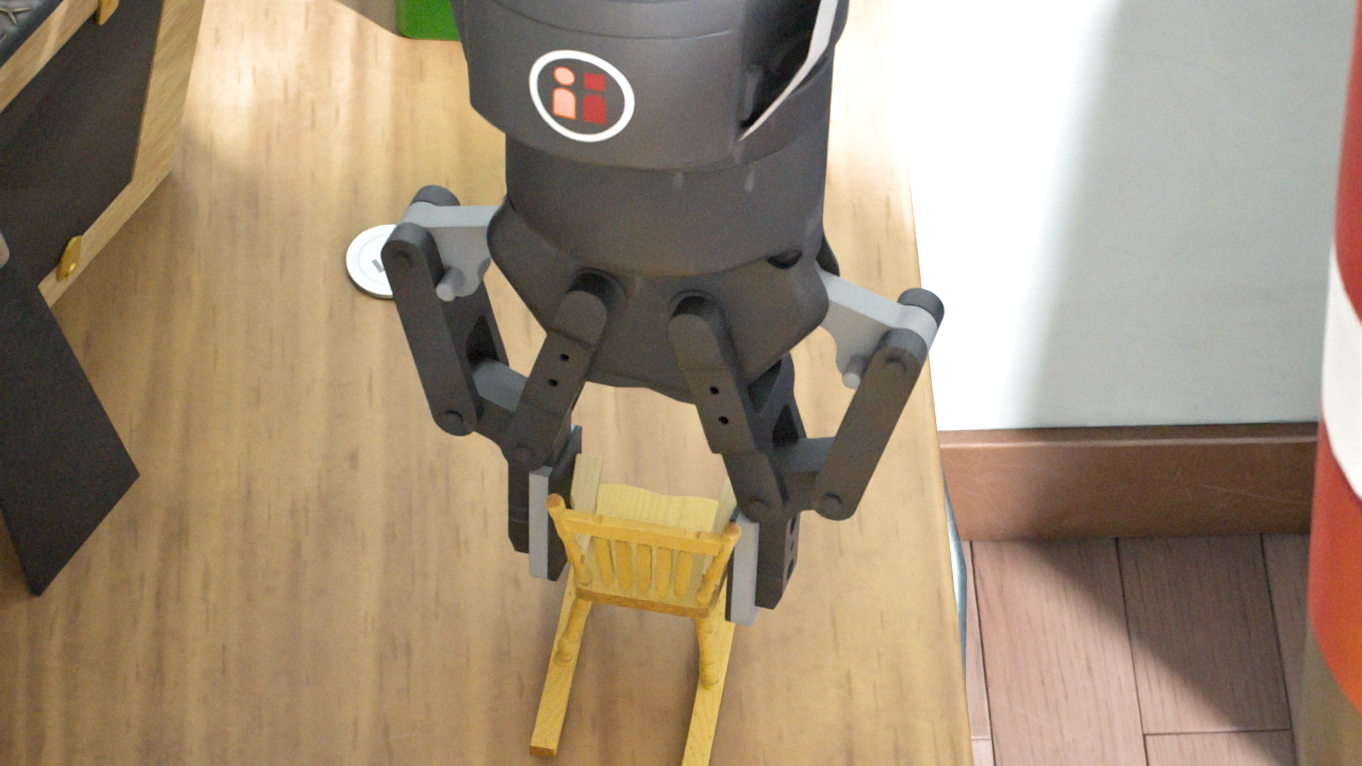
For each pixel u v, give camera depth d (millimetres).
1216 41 1558
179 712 940
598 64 757
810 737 953
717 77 764
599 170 813
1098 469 1817
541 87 766
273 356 1004
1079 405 1788
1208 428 1808
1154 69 1571
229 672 948
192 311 1010
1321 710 594
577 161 814
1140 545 1874
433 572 970
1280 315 1737
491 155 1048
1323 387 568
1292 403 1803
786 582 922
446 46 1069
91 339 1001
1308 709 606
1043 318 1723
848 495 887
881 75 1077
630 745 947
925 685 964
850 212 1048
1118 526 1864
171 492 977
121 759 931
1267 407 1804
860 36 1085
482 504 983
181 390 995
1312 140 1623
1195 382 1780
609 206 818
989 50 1551
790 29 793
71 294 1009
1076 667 1830
